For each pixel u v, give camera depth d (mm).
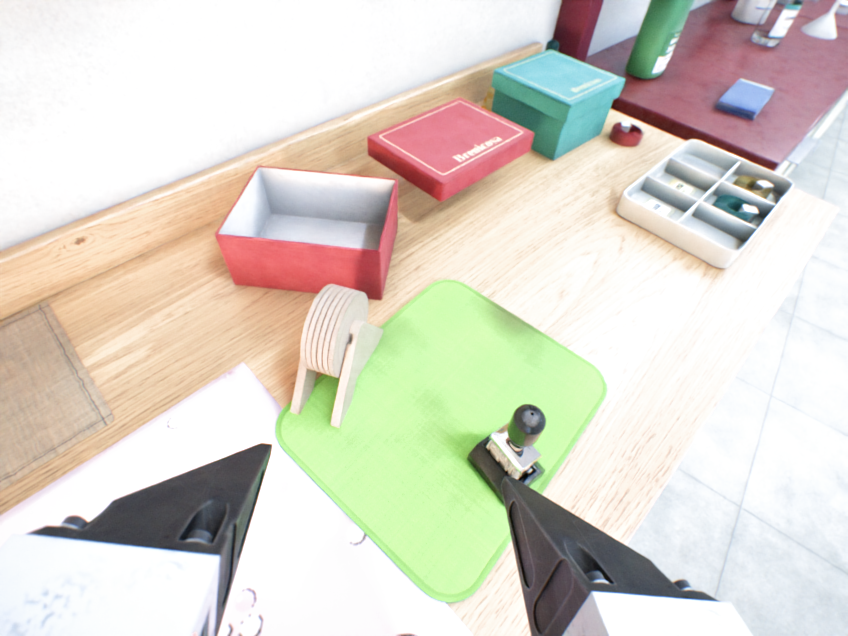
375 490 337
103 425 364
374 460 352
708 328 459
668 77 873
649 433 380
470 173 509
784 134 742
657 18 788
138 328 430
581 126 648
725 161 642
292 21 478
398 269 496
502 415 382
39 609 80
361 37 549
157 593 87
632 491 348
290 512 328
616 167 651
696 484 1254
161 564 92
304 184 504
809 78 908
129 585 87
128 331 427
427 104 678
